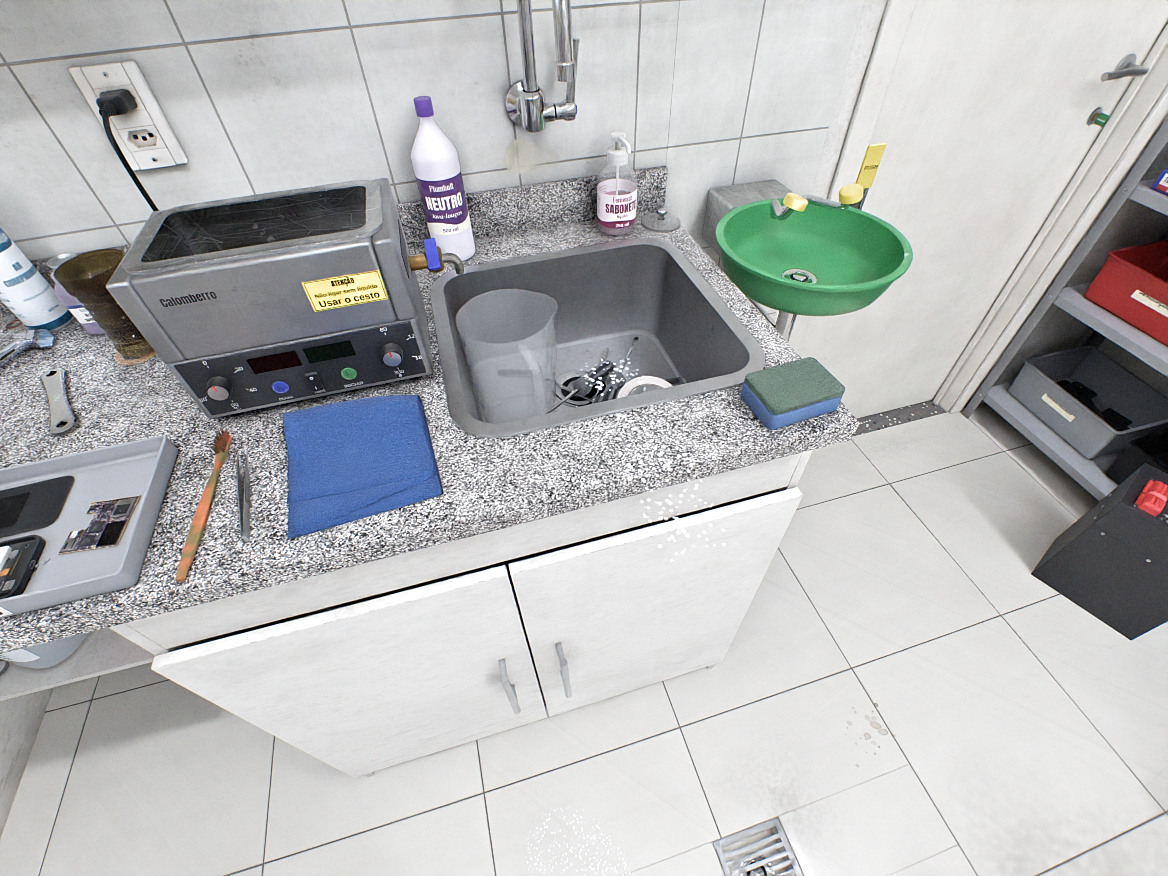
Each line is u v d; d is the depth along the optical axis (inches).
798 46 32.75
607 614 32.17
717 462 21.95
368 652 27.10
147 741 46.71
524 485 21.01
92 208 28.41
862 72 35.43
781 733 46.15
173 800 43.60
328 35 26.16
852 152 39.12
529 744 46.07
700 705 47.91
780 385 22.78
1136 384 62.01
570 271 33.89
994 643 50.88
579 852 40.81
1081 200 51.03
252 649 23.81
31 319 28.27
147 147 26.93
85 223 28.81
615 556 27.13
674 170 36.36
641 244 33.93
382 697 31.70
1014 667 49.28
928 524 60.28
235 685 25.73
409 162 31.37
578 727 46.90
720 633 41.06
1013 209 51.93
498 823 42.20
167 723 47.72
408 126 30.02
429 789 43.90
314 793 43.84
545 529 24.77
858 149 39.08
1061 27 39.58
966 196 49.06
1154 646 50.12
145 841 41.67
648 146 34.68
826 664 50.03
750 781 43.76
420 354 23.97
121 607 17.96
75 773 45.02
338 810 42.99
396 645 27.40
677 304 33.35
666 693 48.69
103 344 28.24
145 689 49.80
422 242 34.57
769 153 37.40
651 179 35.88
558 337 37.13
